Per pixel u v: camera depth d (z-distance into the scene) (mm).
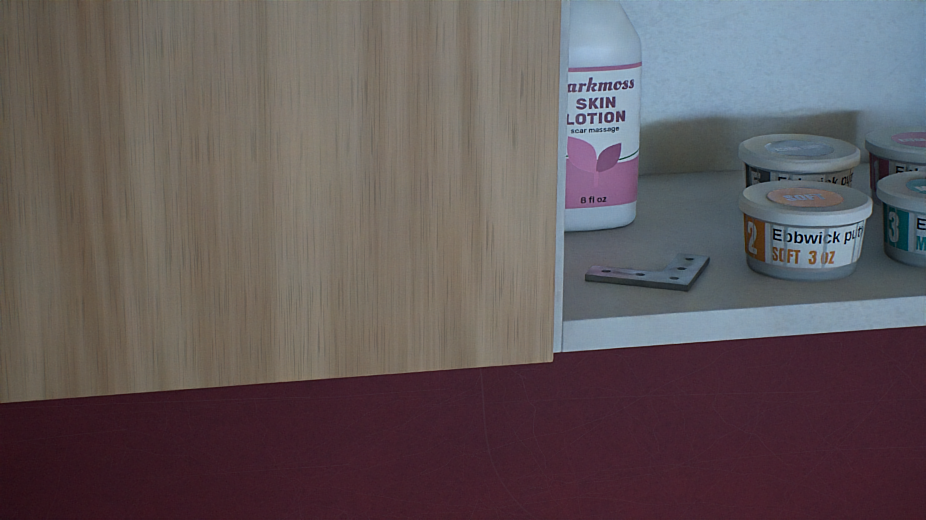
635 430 1442
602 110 1213
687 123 1372
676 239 1221
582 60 1201
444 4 983
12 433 1332
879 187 1182
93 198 969
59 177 962
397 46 983
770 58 1373
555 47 1003
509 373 1406
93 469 1353
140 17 950
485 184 1015
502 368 1403
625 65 1211
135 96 960
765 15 1363
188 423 1360
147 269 985
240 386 1361
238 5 959
